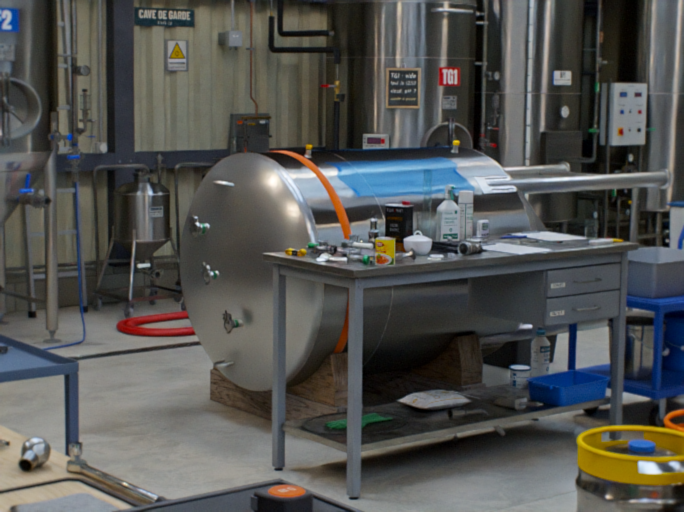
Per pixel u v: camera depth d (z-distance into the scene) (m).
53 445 6.237
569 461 6.073
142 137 10.324
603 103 11.648
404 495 5.554
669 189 12.136
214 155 10.538
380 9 9.993
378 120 10.092
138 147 10.269
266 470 5.882
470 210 6.318
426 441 6.378
